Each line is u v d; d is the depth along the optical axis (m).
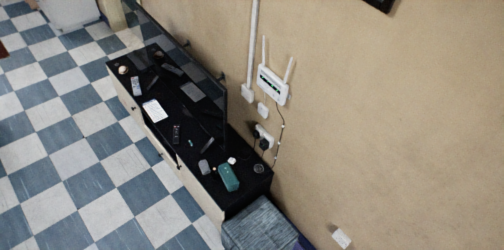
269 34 1.423
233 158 2.040
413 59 0.941
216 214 2.034
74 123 2.783
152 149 2.682
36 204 2.313
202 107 1.950
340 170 1.503
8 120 2.747
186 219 2.334
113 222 2.277
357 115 1.238
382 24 0.965
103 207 2.339
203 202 2.170
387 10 0.909
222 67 1.939
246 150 2.120
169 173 2.555
